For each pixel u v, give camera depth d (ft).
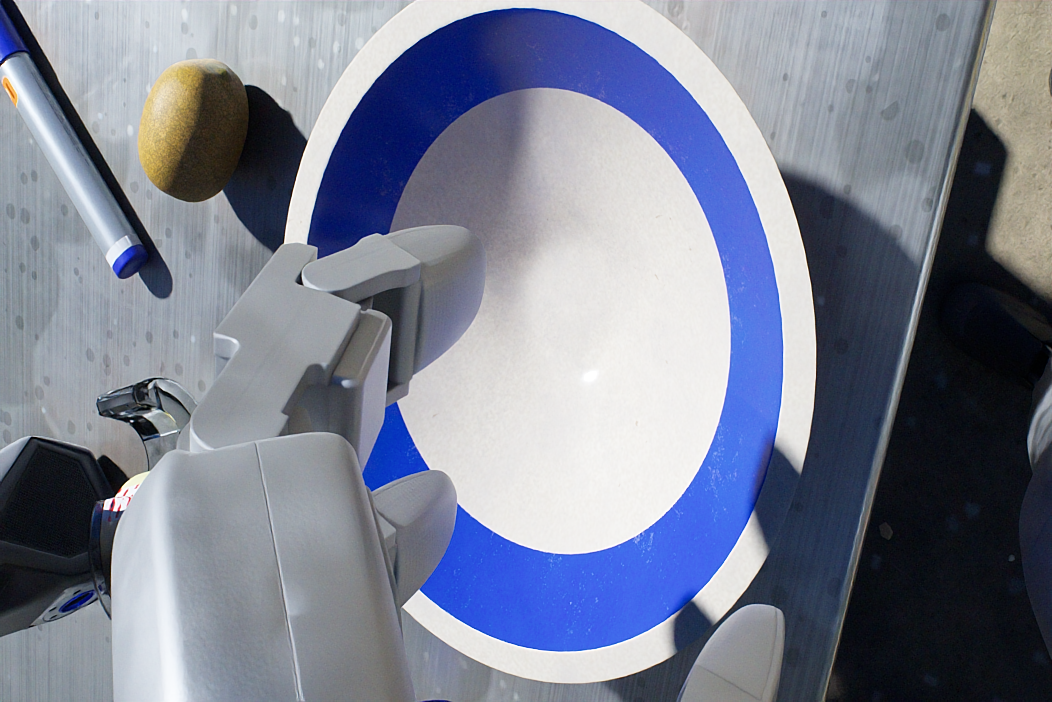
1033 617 3.768
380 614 0.405
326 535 0.420
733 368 1.007
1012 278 3.568
